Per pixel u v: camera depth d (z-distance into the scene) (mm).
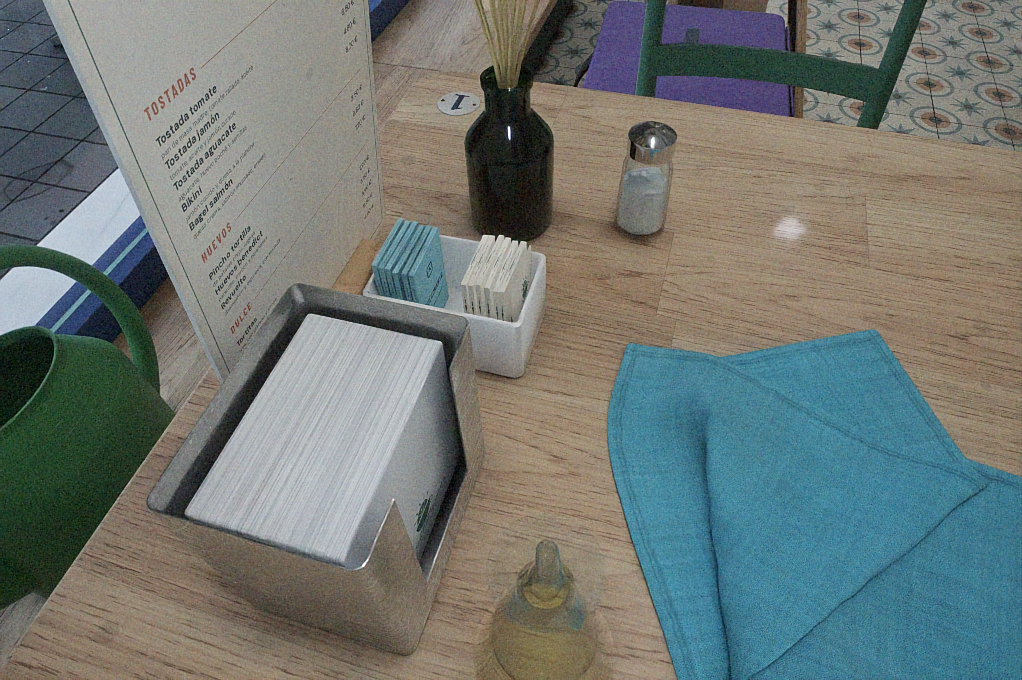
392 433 289
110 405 582
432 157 597
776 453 394
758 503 368
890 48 824
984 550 357
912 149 585
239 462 282
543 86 665
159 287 882
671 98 1183
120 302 642
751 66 897
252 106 308
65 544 571
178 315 849
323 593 276
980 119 1886
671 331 462
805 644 324
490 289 396
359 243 492
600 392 432
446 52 1248
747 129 610
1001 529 364
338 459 282
